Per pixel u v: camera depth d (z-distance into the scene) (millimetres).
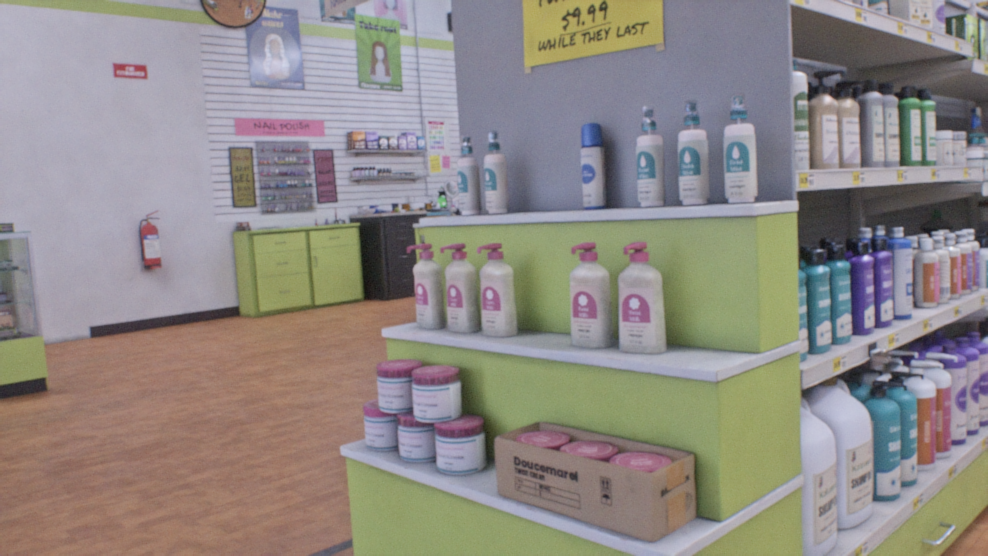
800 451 1378
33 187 6445
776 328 1303
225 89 7557
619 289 1350
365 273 8446
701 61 1429
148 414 3940
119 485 2882
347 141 8513
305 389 4303
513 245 1649
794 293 1344
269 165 7911
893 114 1819
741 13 1362
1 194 6286
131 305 7016
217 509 2591
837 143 1602
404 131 9030
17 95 6342
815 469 1458
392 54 8875
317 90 8248
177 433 3554
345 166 8505
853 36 1855
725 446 1203
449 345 1620
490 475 1479
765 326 1277
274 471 2948
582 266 1406
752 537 1270
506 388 1521
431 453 1577
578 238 1519
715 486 1204
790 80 1315
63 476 3021
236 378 4707
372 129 8729
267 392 4284
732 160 1307
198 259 7426
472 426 1486
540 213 1576
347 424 3545
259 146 7816
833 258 1580
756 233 1251
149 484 2876
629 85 1548
